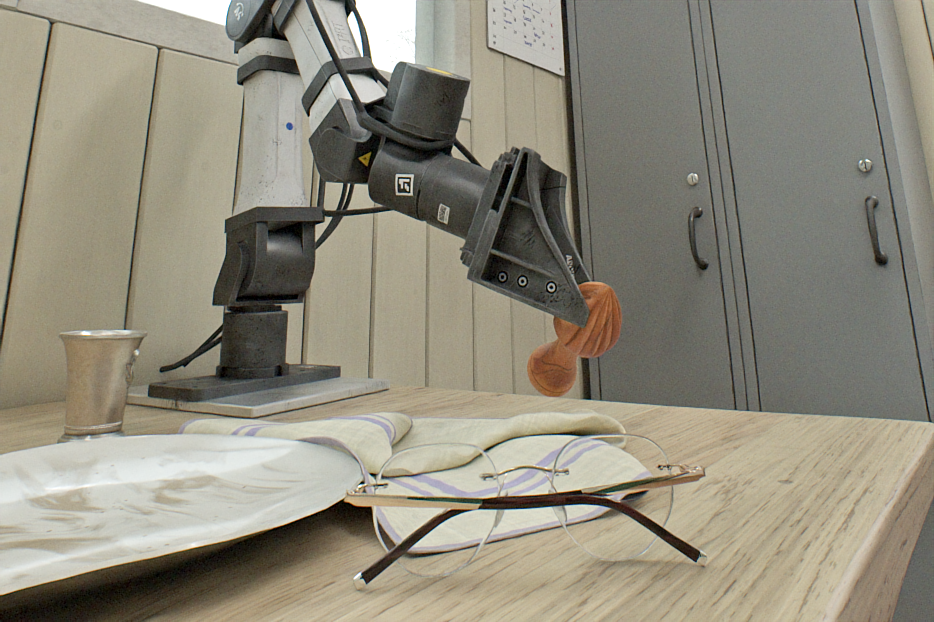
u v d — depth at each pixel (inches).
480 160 53.25
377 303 42.36
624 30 63.77
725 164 56.19
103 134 31.52
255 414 24.44
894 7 68.96
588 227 61.00
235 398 26.17
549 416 18.81
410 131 24.32
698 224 56.16
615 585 10.78
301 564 11.75
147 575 11.32
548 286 21.13
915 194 54.01
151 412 25.44
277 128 31.42
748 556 11.77
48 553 12.16
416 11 56.66
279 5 31.86
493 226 21.49
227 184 35.96
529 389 52.49
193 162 34.72
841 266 50.17
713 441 19.99
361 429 17.82
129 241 31.48
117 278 30.73
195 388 25.69
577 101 64.53
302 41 30.55
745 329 52.48
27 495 14.66
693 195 56.92
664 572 11.21
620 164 60.83
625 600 10.29
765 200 53.97
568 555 11.99
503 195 23.55
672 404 53.86
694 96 58.86
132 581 11.27
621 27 64.01
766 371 51.01
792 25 56.12
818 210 51.87
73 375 20.22
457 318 47.80
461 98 24.80
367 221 42.97
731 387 51.98
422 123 24.20
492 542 12.66
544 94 62.81
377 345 41.72
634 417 23.73
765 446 19.18
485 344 49.52
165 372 31.54
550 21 65.91
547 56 64.14
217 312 34.16
